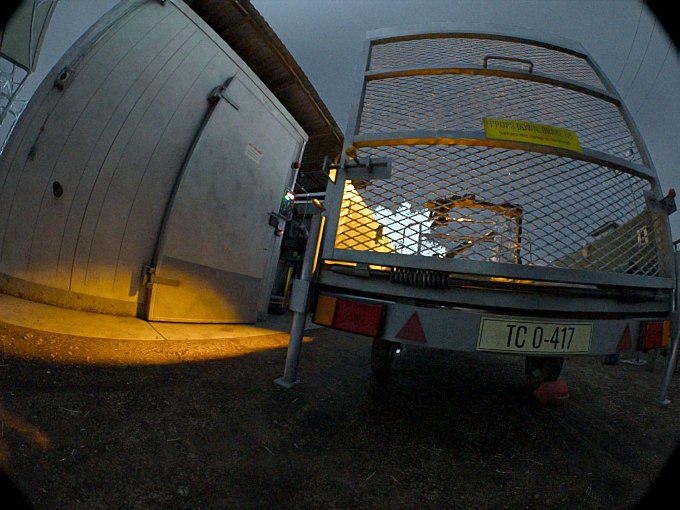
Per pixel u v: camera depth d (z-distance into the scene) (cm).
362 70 70.4
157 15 68.7
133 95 84.5
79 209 71.2
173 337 103.7
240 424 52.0
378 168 57.0
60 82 33.5
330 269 61.2
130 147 94.5
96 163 76.1
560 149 36.4
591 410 39.4
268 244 217.0
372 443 53.5
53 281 56.9
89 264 79.6
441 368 144.0
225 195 164.1
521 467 28.8
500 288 40.9
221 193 160.3
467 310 238.5
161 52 88.3
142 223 111.9
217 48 128.3
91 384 33.8
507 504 17.6
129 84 78.7
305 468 38.9
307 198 453.4
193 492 20.9
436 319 47.8
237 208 177.2
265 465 37.1
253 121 177.4
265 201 207.3
